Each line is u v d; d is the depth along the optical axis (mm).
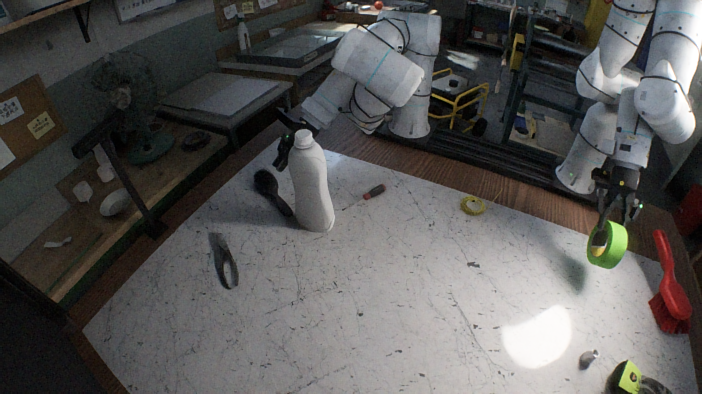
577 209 853
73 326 539
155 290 656
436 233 796
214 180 967
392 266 724
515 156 1035
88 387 400
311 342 587
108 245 728
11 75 645
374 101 671
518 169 951
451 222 823
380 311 639
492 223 817
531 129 2207
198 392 490
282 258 742
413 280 695
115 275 680
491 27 4469
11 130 698
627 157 540
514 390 490
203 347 563
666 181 1923
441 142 1089
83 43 859
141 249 751
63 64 815
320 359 561
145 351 538
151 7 1066
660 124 412
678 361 455
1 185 708
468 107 2245
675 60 361
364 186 931
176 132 1139
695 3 314
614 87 616
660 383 400
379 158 1038
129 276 682
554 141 2124
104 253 719
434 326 609
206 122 1156
